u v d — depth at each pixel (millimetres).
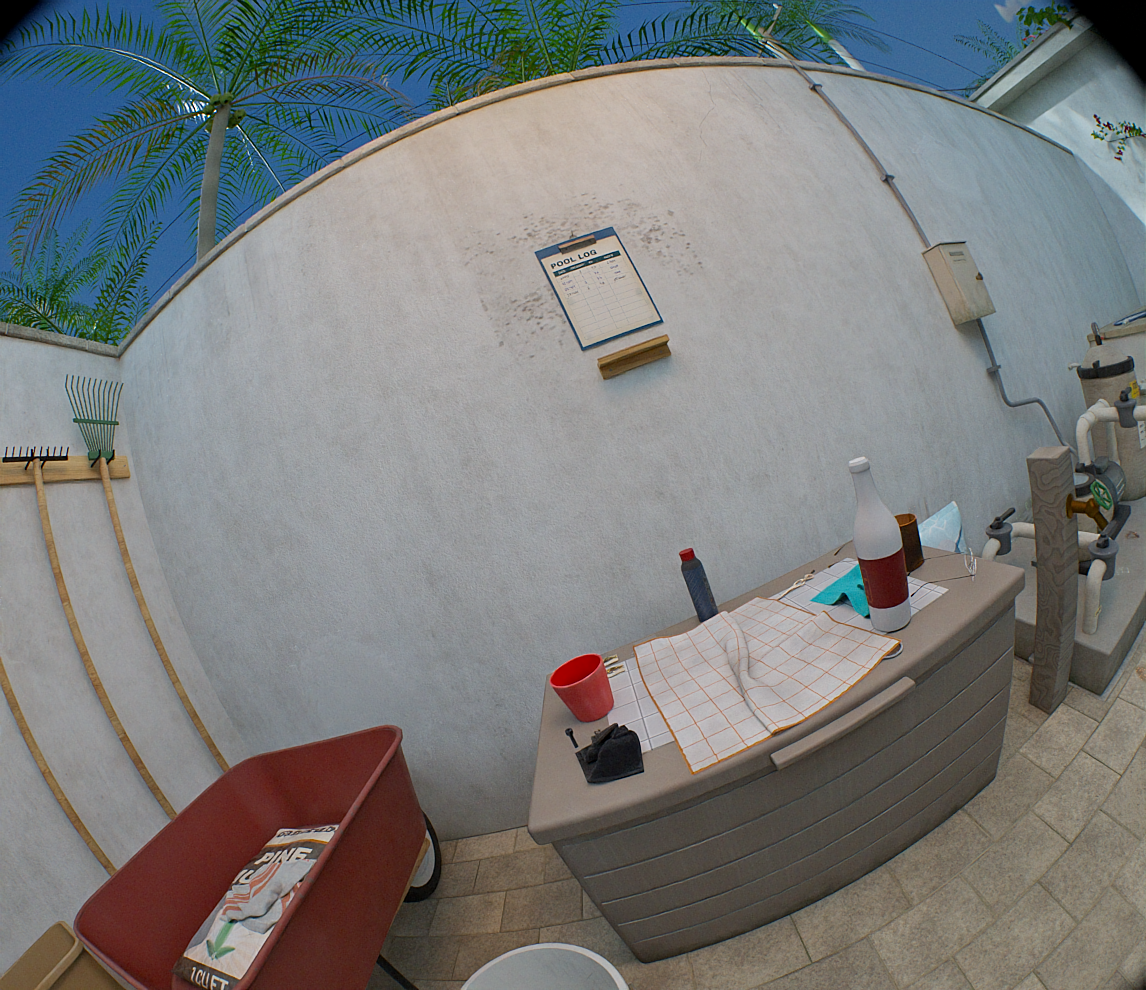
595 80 855
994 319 890
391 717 1144
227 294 989
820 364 971
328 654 1126
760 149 873
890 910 417
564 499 1045
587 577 1068
